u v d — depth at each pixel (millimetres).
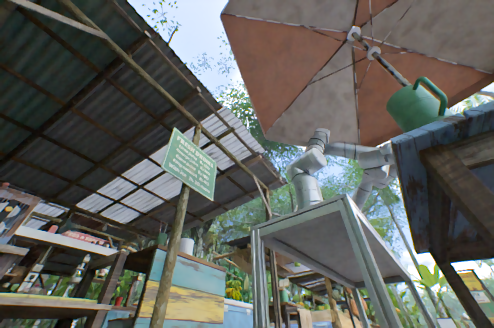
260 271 775
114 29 1828
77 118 2377
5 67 1939
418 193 705
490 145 486
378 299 543
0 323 2020
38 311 1053
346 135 2251
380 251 1033
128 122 2469
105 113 2355
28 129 2381
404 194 708
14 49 1880
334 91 2010
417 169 609
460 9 1518
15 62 1941
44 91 2106
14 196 1100
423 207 776
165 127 2533
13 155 2548
